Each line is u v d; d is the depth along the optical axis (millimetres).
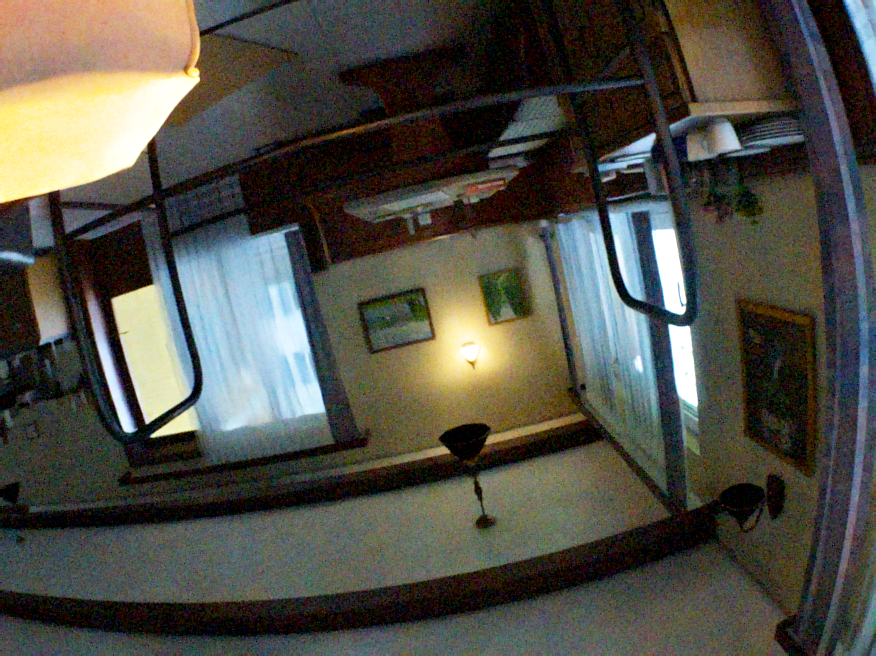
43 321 3592
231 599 2562
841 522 995
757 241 1510
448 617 2204
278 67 2094
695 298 860
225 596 2597
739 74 879
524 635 1967
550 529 2793
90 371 864
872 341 830
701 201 1828
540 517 2951
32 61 119
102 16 136
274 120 2886
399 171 2502
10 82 116
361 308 4229
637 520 2633
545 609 2113
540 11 1575
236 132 2870
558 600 2154
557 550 2569
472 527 3017
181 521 3741
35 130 152
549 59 1664
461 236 4195
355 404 4371
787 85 885
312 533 3295
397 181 2510
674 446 2182
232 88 2142
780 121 930
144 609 2244
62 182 228
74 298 855
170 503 3815
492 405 4429
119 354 4459
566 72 1233
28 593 2304
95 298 4243
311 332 4022
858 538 901
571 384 4435
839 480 997
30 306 3453
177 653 2034
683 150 1179
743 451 1873
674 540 2214
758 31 863
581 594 2153
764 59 874
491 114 3144
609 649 1741
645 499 2821
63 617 2172
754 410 1718
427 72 2425
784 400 1497
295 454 4170
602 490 3072
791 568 1513
